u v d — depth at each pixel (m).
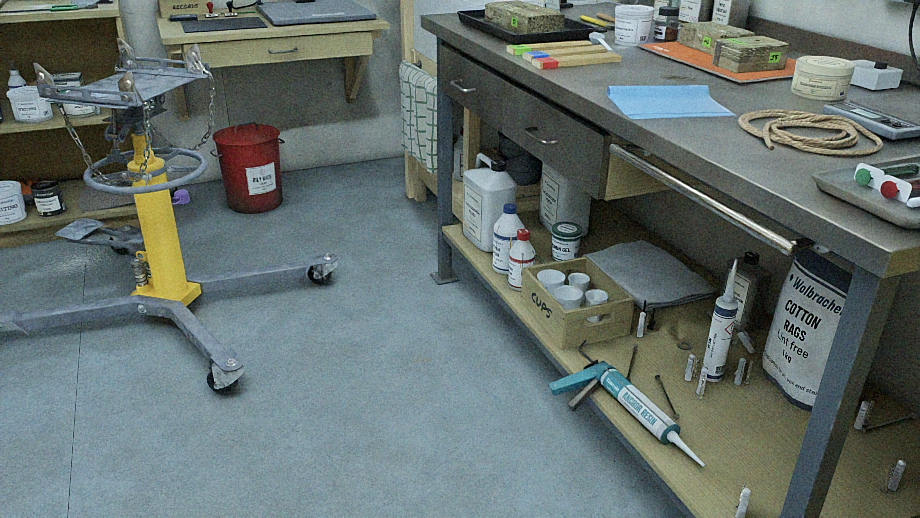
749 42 1.600
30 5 2.603
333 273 2.652
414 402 2.021
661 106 1.391
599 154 1.487
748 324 1.928
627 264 2.209
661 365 1.814
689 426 1.617
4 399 2.019
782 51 1.602
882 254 0.887
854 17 1.671
